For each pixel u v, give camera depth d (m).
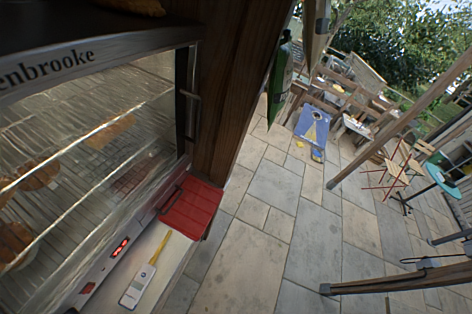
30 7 0.159
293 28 2.494
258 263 1.300
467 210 2.409
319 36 0.225
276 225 1.574
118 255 0.380
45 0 0.188
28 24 0.125
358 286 0.955
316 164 2.356
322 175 2.238
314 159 2.376
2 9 0.138
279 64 0.271
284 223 1.611
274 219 1.610
